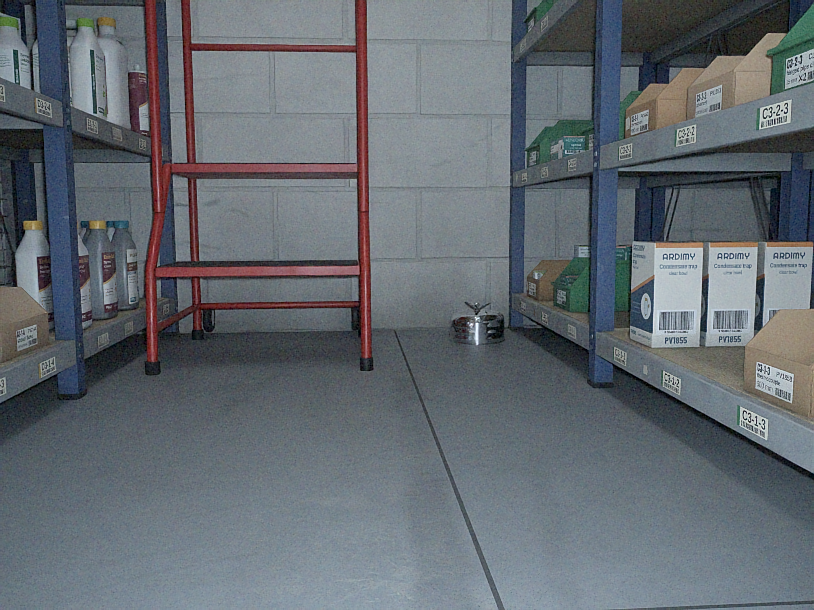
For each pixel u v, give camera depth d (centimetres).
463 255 243.1
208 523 88.9
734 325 138.4
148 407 144.4
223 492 99.0
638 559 79.0
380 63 234.4
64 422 133.9
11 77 155.0
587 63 235.2
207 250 236.8
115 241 196.9
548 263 231.6
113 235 198.3
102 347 166.0
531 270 245.4
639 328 143.1
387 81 235.2
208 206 235.3
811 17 96.0
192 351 206.3
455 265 243.3
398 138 237.4
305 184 236.8
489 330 215.0
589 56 235.0
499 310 246.0
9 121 144.8
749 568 76.8
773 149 148.9
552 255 245.3
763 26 204.4
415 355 198.6
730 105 107.4
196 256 223.5
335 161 236.7
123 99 196.3
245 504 94.8
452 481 102.7
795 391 91.3
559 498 96.3
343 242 239.7
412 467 108.7
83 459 113.0
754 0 175.0
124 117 196.9
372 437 123.8
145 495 98.1
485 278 244.5
